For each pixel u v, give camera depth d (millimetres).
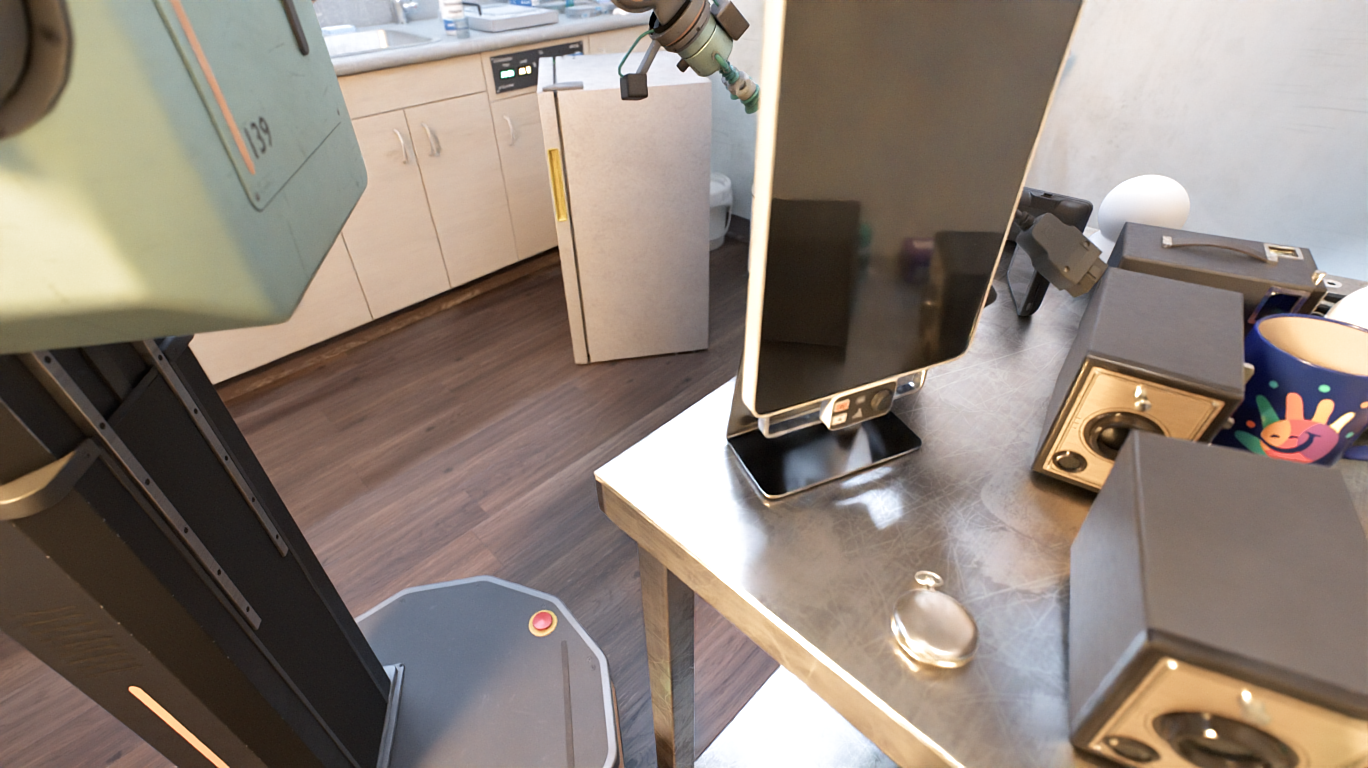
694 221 1817
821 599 396
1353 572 262
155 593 499
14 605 454
